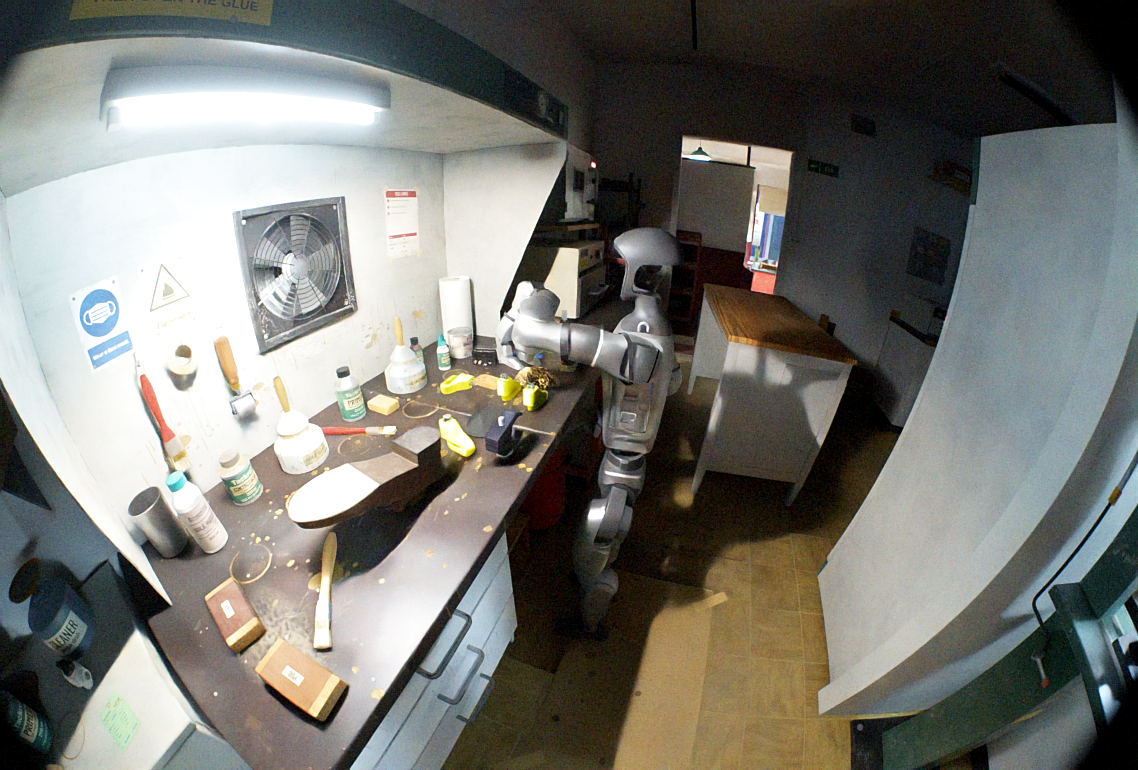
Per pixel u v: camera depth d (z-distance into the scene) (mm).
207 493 531
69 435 240
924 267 2098
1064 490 231
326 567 436
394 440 585
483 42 1093
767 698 880
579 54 2014
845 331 2692
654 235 622
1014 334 433
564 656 1101
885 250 2234
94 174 198
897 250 2181
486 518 570
